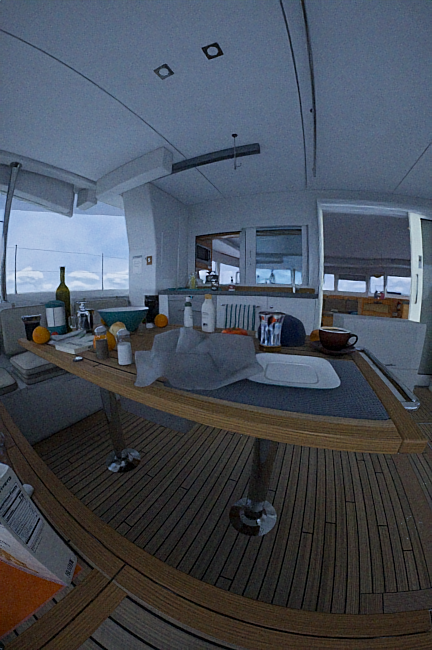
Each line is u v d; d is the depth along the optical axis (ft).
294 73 1.809
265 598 1.039
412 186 4.103
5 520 0.343
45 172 3.851
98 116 2.629
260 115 3.021
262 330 2.016
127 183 4.833
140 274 7.251
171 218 7.378
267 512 2.216
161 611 0.450
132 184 4.935
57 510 0.932
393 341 4.190
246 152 4.200
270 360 1.623
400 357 4.166
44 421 3.230
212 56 1.611
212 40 1.307
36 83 1.253
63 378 3.823
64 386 3.758
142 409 2.103
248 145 4.102
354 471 2.735
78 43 0.887
